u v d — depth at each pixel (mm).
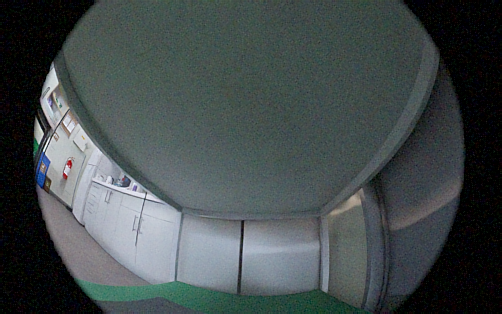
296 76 190
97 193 1057
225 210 809
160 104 234
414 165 250
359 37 109
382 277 201
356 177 437
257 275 693
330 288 485
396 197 337
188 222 944
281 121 265
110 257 605
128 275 511
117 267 516
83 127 211
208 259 772
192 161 391
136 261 671
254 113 254
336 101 214
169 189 607
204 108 247
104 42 89
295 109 240
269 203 657
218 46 157
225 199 636
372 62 134
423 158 200
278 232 876
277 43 151
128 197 1059
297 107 236
